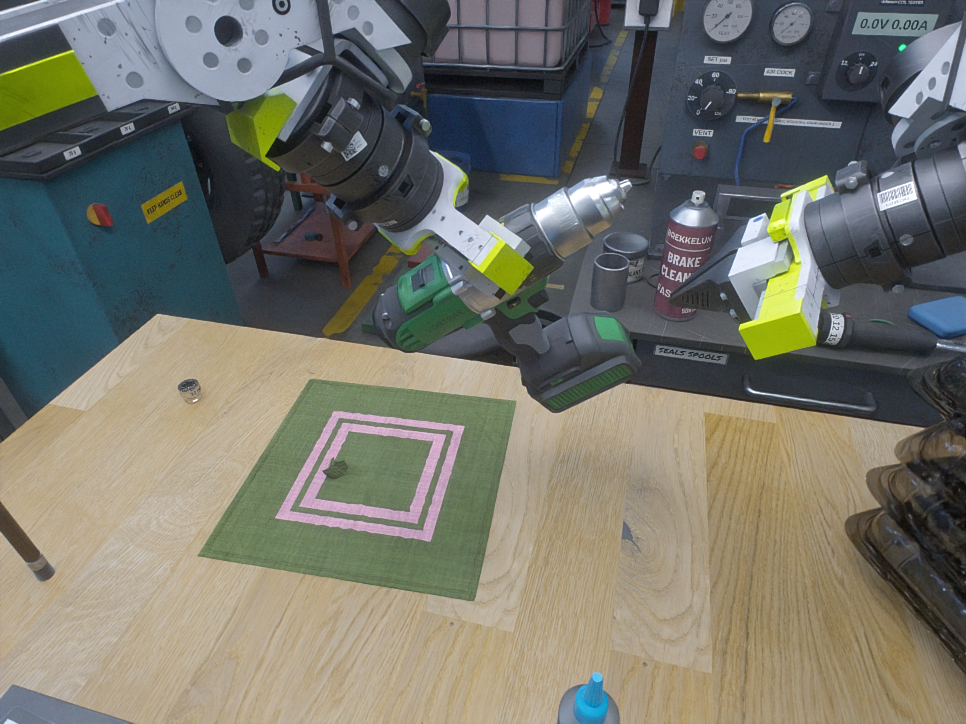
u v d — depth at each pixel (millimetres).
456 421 806
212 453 768
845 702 524
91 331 1485
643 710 522
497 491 712
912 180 321
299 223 2828
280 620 591
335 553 648
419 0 302
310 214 2914
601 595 607
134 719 522
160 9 233
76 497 715
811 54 1161
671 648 564
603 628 580
